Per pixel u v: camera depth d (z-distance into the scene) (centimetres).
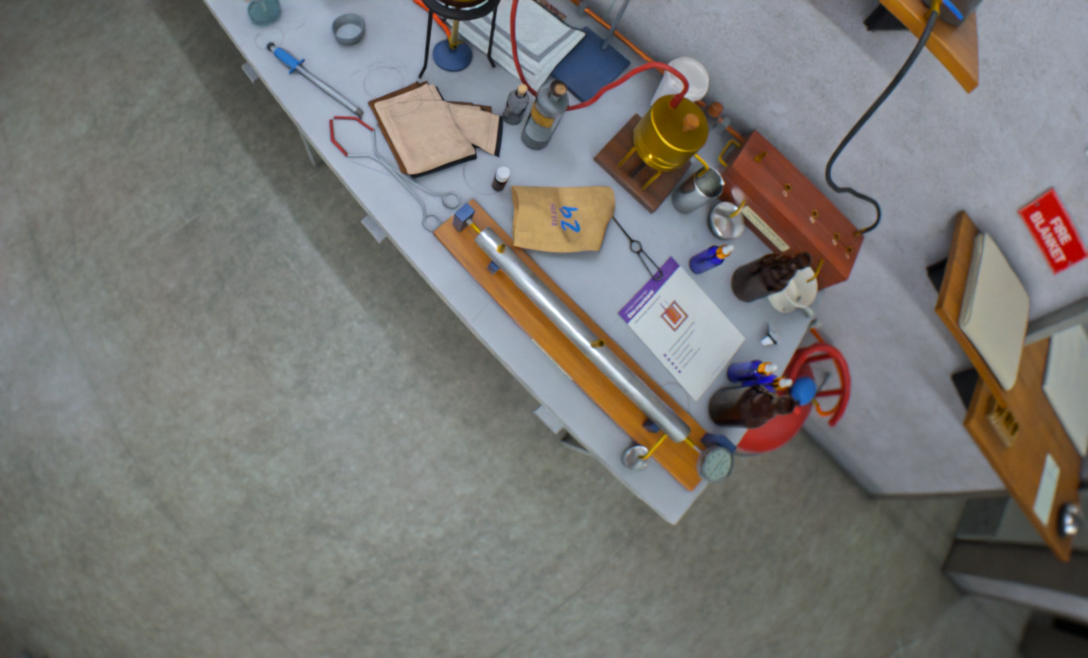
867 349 79.2
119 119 174.1
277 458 113.7
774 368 54.0
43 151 163.9
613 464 57.0
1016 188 38.6
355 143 86.7
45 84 181.9
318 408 123.2
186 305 137.4
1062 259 29.0
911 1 36.0
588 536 101.0
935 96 49.8
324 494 108.6
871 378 80.1
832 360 91.1
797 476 102.3
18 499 88.5
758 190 72.0
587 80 94.2
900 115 56.8
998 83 38.7
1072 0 23.1
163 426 115.0
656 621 79.7
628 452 55.9
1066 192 28.6
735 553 90.1
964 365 52.2
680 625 76.9
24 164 160.0
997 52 37.6
